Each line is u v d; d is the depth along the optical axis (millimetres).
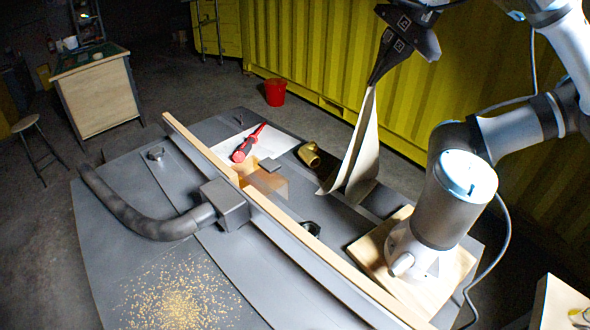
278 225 379
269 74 3394
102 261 392
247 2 3058
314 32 2327
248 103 3017
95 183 494
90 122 2061
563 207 1014
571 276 1057
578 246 945
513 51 1051
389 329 272
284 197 543
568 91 223
